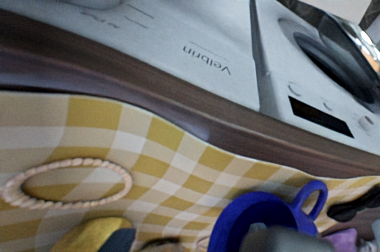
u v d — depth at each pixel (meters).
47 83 0.106
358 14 0.349
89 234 0.174
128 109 0.127
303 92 0.363
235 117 0.173
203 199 0.211
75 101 0.114
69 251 0.165
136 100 0.128
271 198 0.211
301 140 0.212
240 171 0.197
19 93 0.103
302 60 0.529
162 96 0.134
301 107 0.309
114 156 0.147
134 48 0.169
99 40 0.152
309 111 0.317
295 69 0.444
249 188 0.219
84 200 0.164
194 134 0.158
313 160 0.220
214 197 0.214
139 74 0.132
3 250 0.171
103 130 0.131
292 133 0.212
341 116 0.394
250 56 0.346
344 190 0.282
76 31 0.144
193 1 0.357
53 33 0.111
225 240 0.193
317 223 0.340
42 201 0.150
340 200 0.303
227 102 0.181
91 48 0.119
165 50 0.199
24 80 0.103
